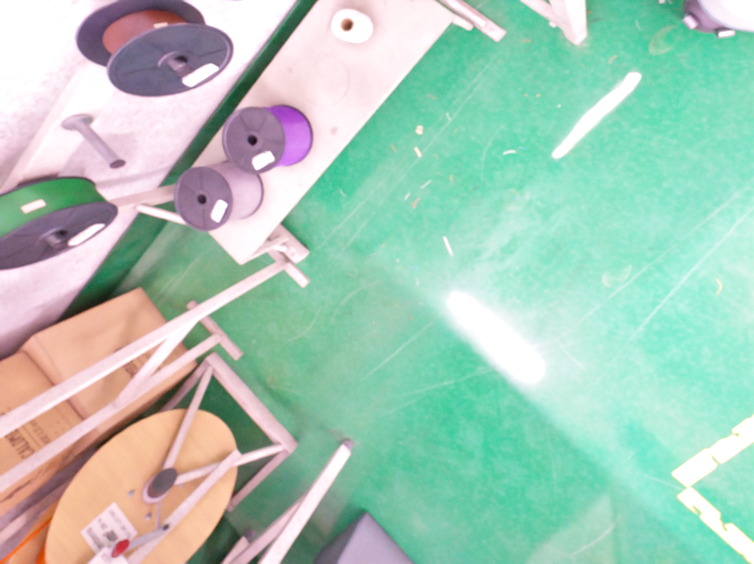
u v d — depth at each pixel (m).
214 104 1.187
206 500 1.114
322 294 1.283
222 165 1.029
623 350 1.045
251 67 1.172
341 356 1.269
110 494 1.022
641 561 1.045
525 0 0.922
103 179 1.075
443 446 1.184
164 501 1.066
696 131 0.990
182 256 1.433
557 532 1.101
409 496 1.217
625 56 1.029
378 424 1.239
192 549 1.026
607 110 1.043
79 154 0.957
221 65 0.782
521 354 1.117
